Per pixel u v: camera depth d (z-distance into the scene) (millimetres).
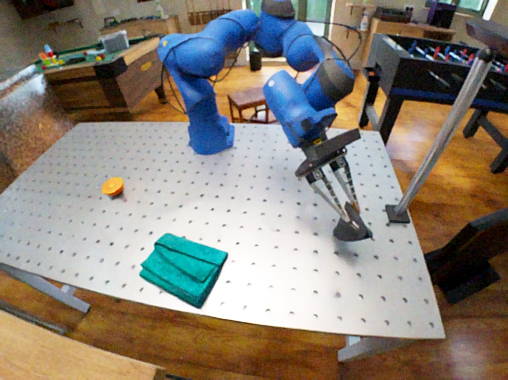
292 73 3511
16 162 1445
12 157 1409
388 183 703
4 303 464
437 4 2520
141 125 1020
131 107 2057
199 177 750
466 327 1030
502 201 1596
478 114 1977
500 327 1002
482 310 1076
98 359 280
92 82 1842
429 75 1300
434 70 1271
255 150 840
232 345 1054
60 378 259
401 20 2675
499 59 1614
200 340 1071
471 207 1570
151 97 3102
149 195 701
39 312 1136
